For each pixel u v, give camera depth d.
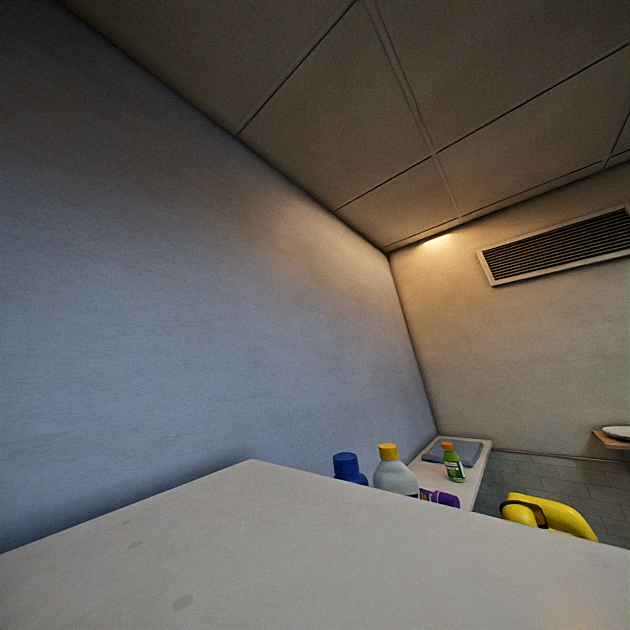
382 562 0.200
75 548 0.251
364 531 0.240
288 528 0.255
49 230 0.396
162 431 0.419
